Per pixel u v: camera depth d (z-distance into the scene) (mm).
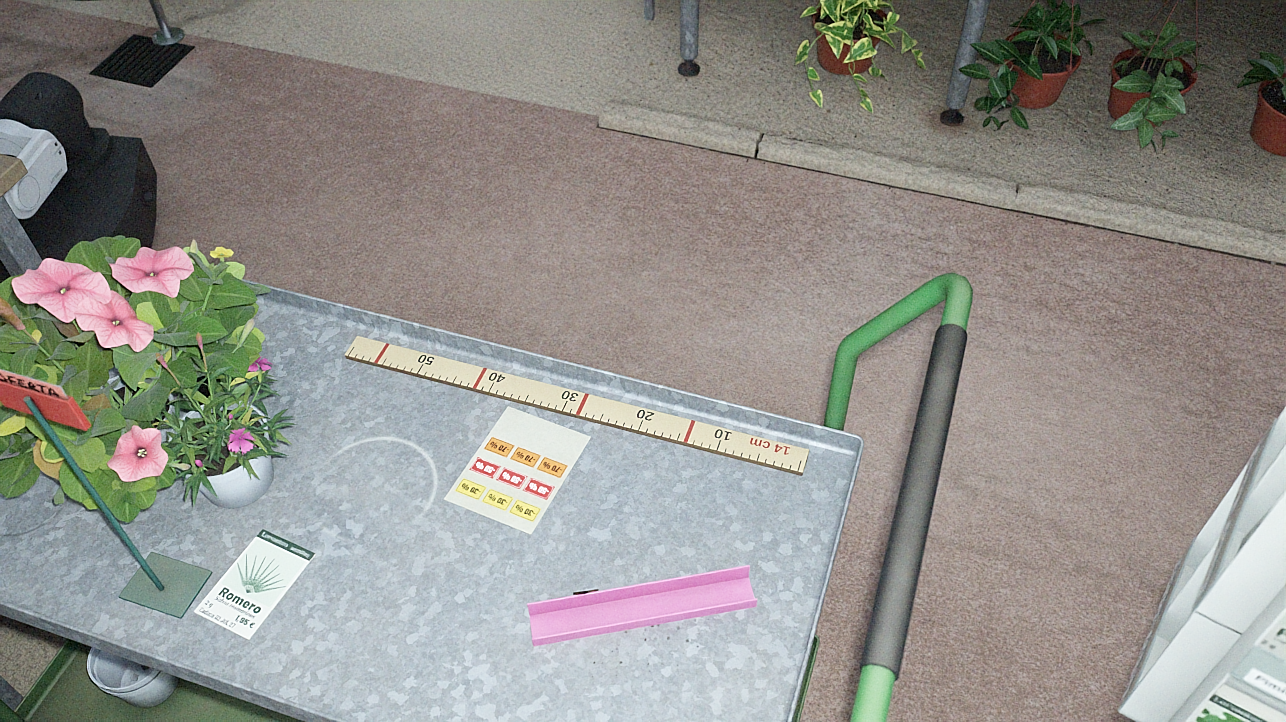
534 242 2509
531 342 2309
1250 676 769
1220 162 2663
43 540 1237
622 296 2392
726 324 2335
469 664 1133
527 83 2912
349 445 1319
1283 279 2400
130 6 3185
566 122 2800
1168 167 2655
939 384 955
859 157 2638
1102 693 1790
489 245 2505
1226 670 794
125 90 2915
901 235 2514
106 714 1624
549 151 2724
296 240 2524
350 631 1159
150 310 1143
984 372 2239
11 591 1196
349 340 1430
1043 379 2226
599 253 2481
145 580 1198
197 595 1189
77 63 3000
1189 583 925
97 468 1116
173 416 1199
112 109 2861
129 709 1629
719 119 2779
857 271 2436
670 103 2833
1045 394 2199
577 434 1324
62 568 1213
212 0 3201
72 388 1146
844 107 2826
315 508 1261
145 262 1153
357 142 2758
